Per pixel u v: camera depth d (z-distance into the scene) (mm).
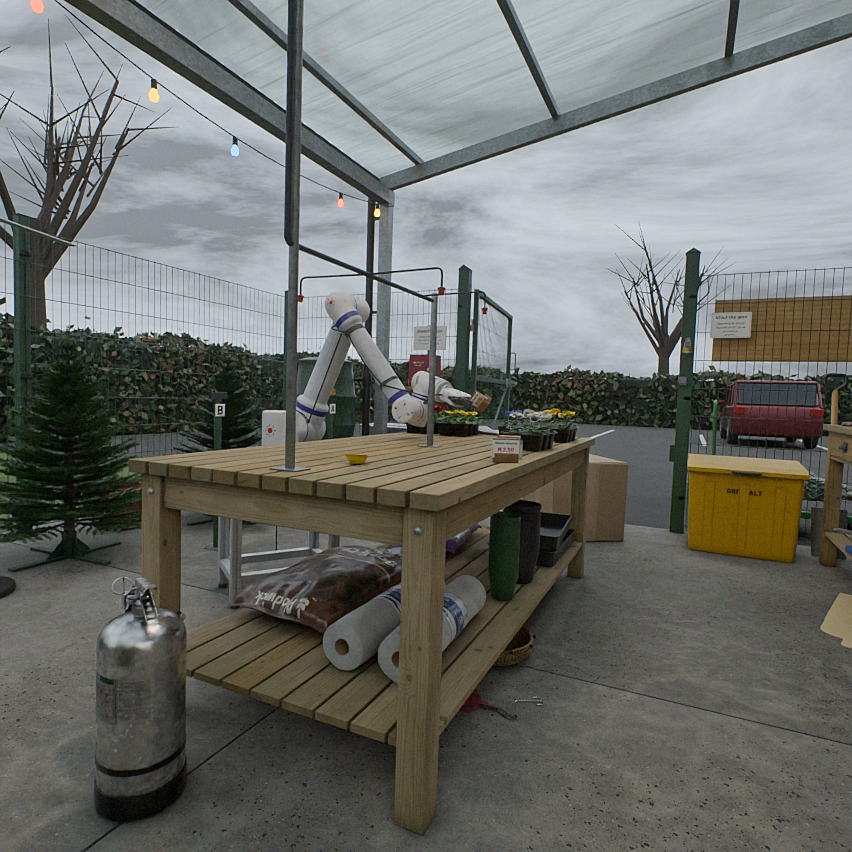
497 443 1660
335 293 2407
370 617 1503
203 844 1116
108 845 1106
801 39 3447
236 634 1644
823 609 2534
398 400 2300
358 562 1952
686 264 3845
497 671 1861
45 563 2811
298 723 1533
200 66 2875
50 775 1298
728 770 1395
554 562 2422
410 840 1143
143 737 1160
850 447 2816
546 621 2293
